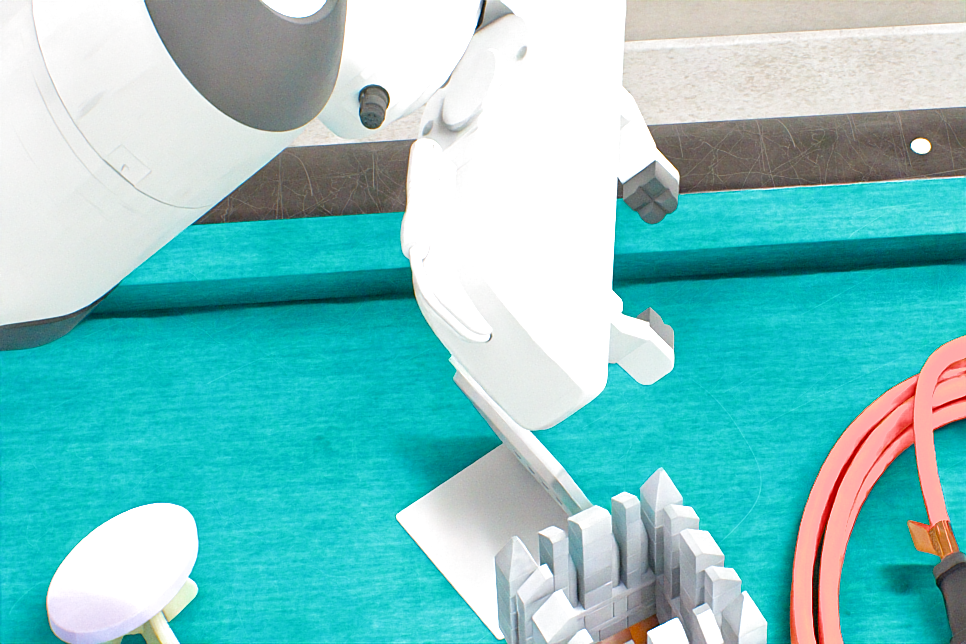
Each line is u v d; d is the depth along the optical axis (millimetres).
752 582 1503
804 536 1486
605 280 973
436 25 924
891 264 1681
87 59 814
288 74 822
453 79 997
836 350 1629
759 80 2925
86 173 833
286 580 1506
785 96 2941
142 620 1419
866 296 1662
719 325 1645
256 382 1614
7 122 835
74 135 826
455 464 1566
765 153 1691
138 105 813
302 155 1695
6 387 1612
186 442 1580
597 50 1036
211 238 1639
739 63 2909
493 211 930
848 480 1515
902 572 1508
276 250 1631
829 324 1645
